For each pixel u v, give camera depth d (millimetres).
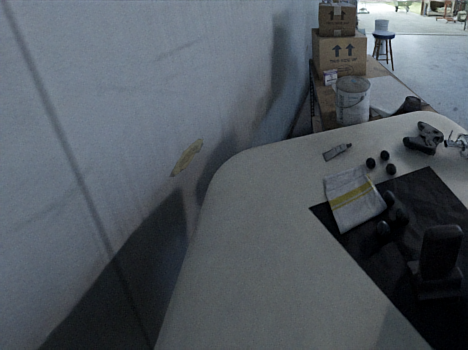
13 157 316
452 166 610
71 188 383
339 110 883
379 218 467
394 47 4642
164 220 581
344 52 1332
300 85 2217
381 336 308
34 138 337
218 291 352
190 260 393
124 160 474
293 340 304
